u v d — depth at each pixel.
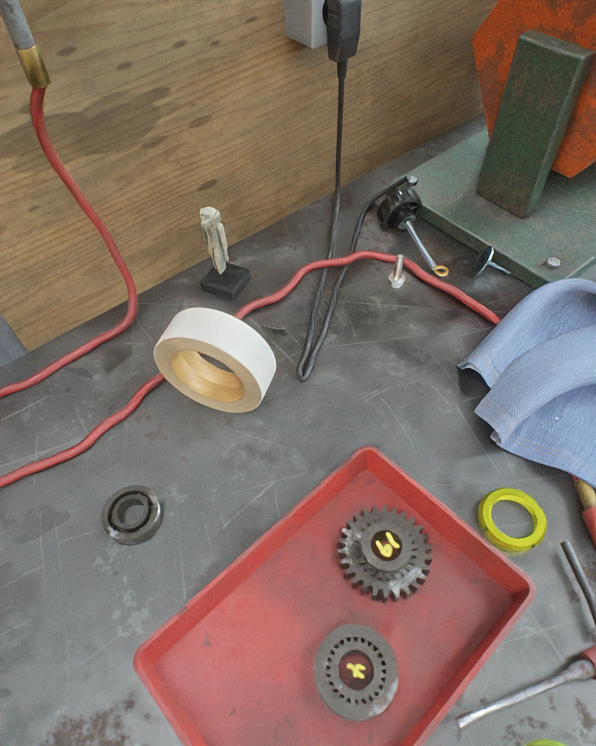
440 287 0.643
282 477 0.506
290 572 0.449
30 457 0.528
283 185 0.761
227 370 0.586
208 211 0.574
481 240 0.671
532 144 0.623
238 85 0.616
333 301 0.635
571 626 0.419
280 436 0.533
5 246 0.558
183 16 0.529
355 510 0.480
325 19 0.579
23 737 0.388
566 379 0.491
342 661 0.407
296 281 0.651
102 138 0.553
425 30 0.752
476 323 0.615
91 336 0.623
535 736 0.377
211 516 0.485
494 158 0.674
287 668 0.406
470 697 0.393
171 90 0.568
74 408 0.562
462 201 0.719
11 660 0.419
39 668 0.415
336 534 0.468
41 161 0.528
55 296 0.633
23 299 0.609
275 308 0.641
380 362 0.585
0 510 0.495
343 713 0.371
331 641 0.399
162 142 0.599
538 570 0.446
